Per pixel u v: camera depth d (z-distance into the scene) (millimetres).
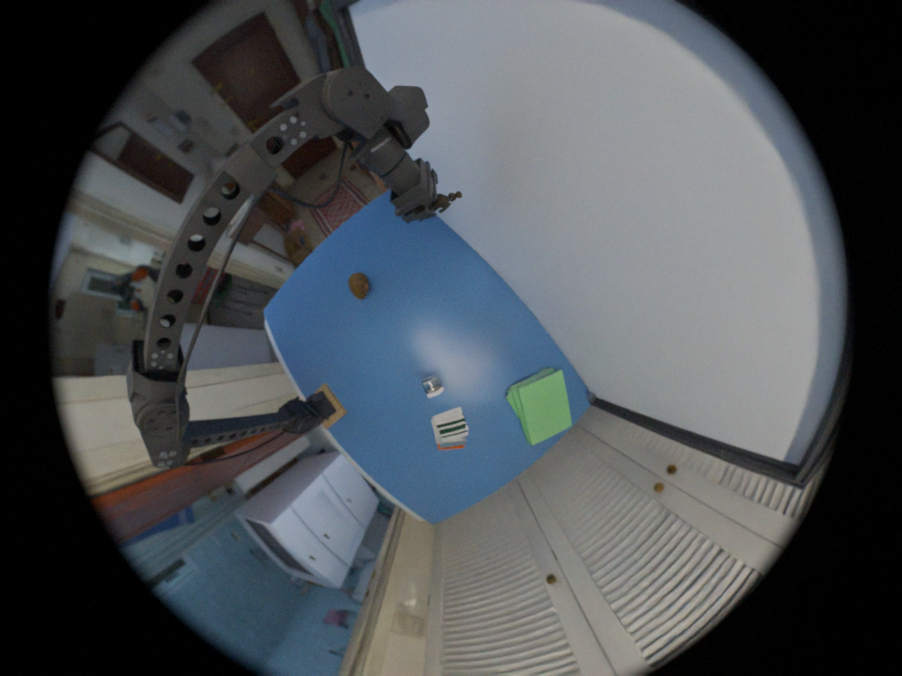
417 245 564
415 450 489
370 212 582
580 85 54
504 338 532
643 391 257
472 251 563
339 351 523
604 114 65
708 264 65
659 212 92
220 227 58
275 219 1191
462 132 212
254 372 452
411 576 261
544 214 243
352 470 933
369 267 555
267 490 478
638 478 253
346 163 1483
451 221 533
